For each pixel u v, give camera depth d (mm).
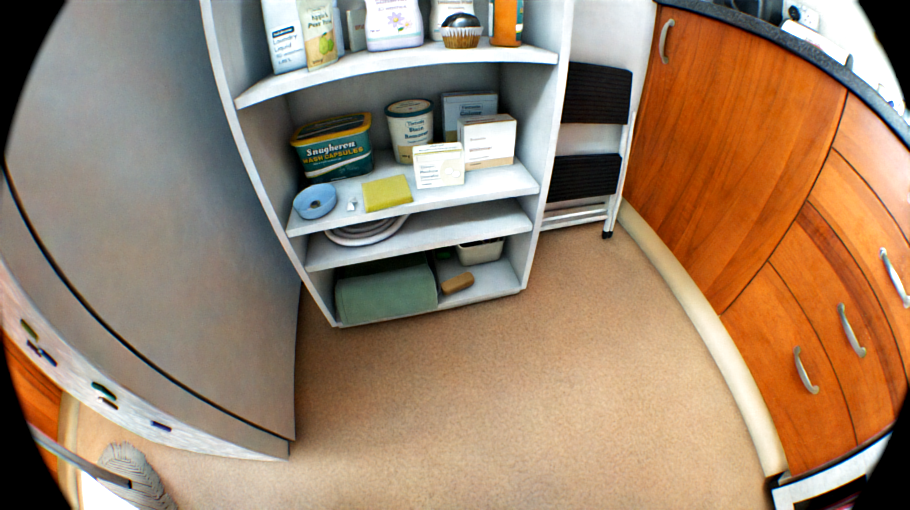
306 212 498
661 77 647
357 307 676
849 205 183
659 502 418
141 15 130
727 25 347
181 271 320
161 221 280
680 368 675
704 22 408
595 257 996
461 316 846
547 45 415
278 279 709
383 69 361
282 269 747
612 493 468
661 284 899
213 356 358
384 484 516
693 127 599
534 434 603
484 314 849
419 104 595
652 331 775
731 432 491
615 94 700
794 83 244
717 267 613
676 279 848
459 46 385
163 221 285
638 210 927
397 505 481
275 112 484
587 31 593
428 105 587
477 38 385
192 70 318
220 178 464
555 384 692
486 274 852
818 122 218
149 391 188
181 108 310
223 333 407
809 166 276
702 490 400
